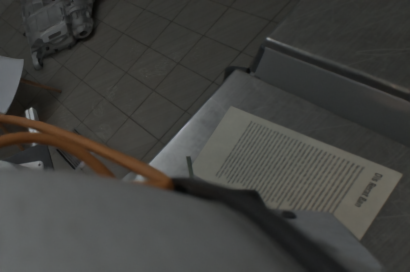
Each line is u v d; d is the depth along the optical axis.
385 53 0.352
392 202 0.306
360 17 0.377
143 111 1.440
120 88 1.554
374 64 0.353
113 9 1.777
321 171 0.341
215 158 0.400
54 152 1.624
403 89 0.334
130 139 1.423
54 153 1.620
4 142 0.100
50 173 0.053
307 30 0.401
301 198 0.341
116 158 0.099
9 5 2.353
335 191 0.330
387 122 0.390
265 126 0.384
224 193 0.062
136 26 1.644
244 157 0.384
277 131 0.376
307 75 0.422
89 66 1.713
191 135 0.428
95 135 1.529
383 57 0.351
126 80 1.553
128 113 1.478
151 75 1.488
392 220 0.302
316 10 0.404
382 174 0.317
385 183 0.313
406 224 0.296
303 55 0.396
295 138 0.364
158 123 1.380
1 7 2.317
